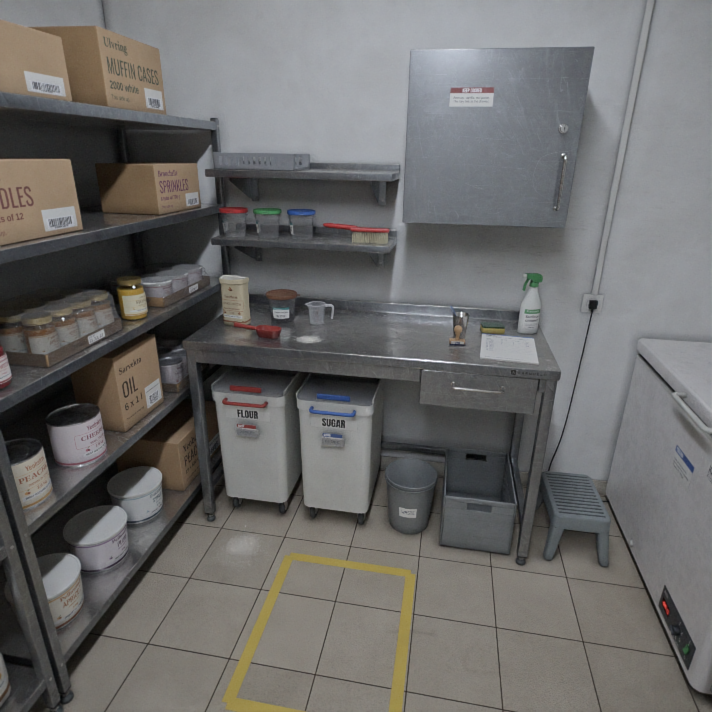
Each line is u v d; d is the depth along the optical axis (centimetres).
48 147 198.3
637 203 212.0
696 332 226.2
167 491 231.6
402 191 226.9
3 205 126.5
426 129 185.9
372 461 229.6
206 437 223.6
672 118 199.3
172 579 205.9
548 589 204.1
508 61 173.9
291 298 222.8
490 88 177.6
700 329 225.4
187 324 270.5
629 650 179.5
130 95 170.4
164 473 229.8
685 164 204.0
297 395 213.7
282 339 208.0
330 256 243.4
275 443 222.9
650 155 205.0
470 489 257.7
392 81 211.9
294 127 225.3
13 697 144.0
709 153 201.2
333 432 215.4
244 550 221.4
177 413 248.3
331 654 176.2
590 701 162.5
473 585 205.4
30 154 190.3
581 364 240.5
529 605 196.7
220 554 219.0
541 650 178.9
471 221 194.6
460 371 188.6
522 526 208.8
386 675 169.4
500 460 248.8
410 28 204.0
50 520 215.1
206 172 210.5
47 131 197.2
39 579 143.3
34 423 189.2
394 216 231.4
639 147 204.7
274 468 228.2
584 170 211.1
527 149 182.4
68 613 165.1
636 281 223.0
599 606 196.8
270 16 211.4
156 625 185.9
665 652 179.1
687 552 170.9
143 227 178.5
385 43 207.4
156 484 211.6
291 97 221.1
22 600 137.9
